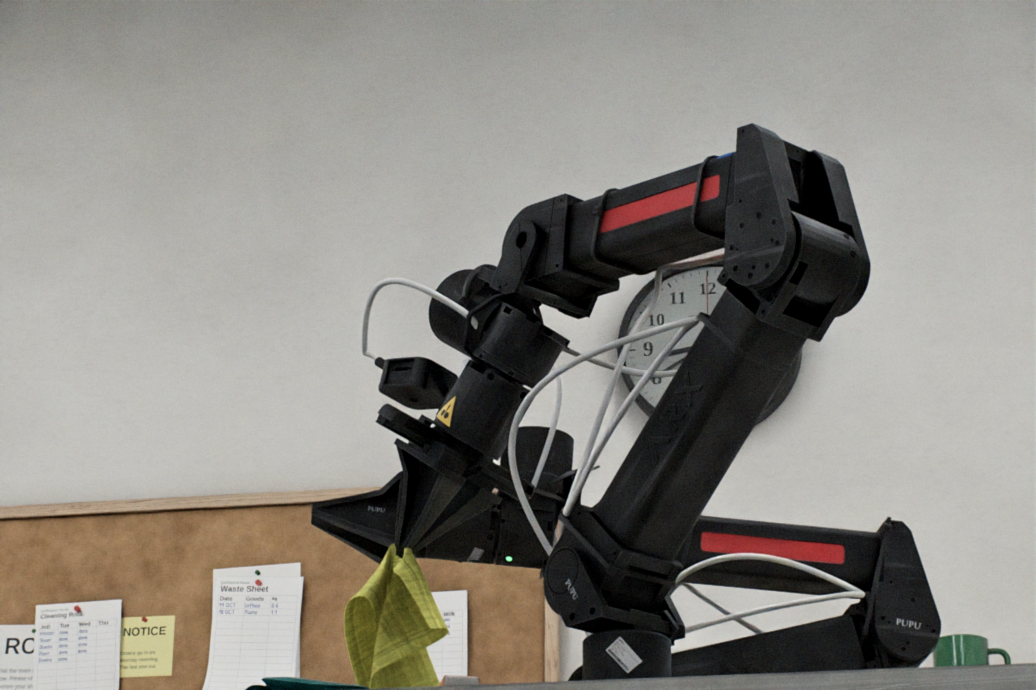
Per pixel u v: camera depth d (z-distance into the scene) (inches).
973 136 172.72
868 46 176.48
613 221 74.84
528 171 177.93
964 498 164.12
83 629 171.14
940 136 173.16
